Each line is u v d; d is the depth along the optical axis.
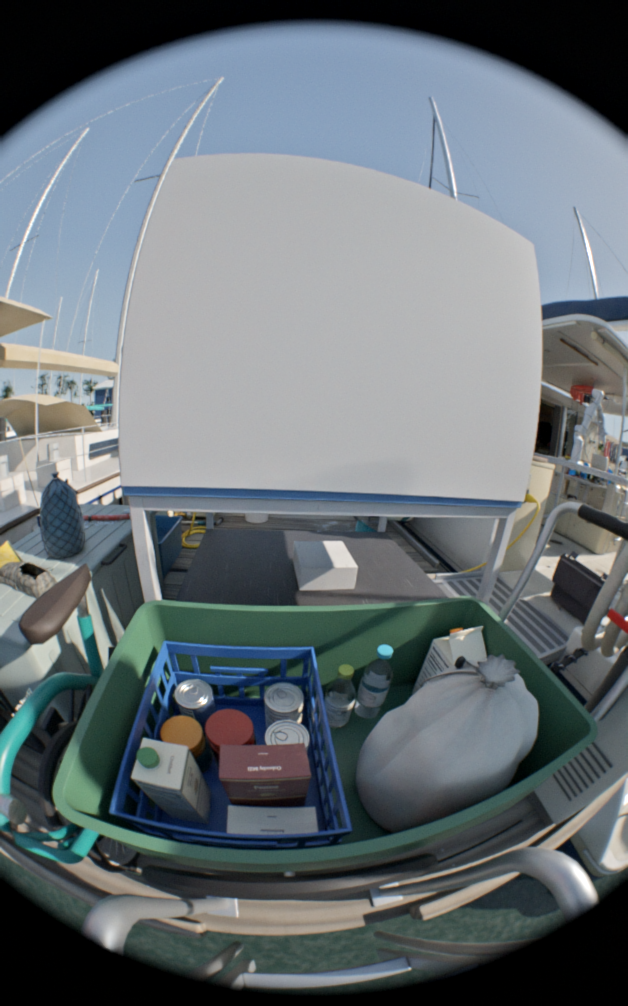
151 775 0.233
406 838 0.156
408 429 0.693
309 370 0.615
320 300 0.568
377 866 0.165
